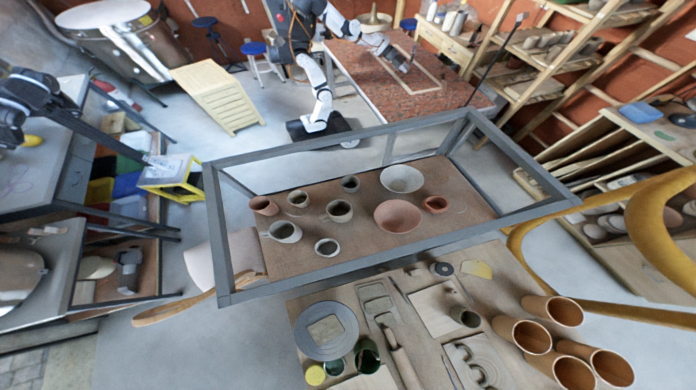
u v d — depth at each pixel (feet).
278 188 6.493
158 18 6.740
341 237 2.193
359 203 2.389
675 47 3.729
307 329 2.220
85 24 5.974
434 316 2.549
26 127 4.115
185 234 5.805
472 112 1.964
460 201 2.374
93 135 3.677
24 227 4.307
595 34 4.538
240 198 6.344
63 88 4.742
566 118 5.395
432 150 6.194
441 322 2.517
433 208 2.150
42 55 6.176
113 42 6.263
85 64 7.514
